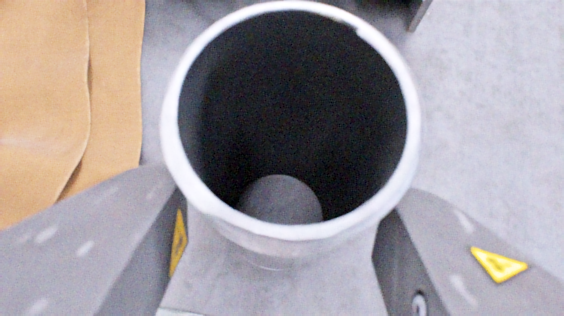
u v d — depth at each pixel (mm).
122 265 71
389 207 84
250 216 235
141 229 81
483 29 275
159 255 92
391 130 104
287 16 99
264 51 112
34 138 237
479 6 281
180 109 93
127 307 74
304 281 225
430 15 278
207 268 226
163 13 272
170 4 275
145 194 95
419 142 88
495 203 241
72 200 90
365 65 105
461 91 262
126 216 86
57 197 224
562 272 230
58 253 72
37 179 208
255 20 98
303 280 225
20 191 207
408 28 269
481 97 261
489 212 239
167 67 261
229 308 220
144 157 243
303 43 110
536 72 267
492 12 280
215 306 220
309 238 81
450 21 277
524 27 277
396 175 85
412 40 271
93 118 247
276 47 111
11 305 60
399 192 85
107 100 251
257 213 235
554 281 78
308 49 112
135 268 76
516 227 237
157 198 94
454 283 74
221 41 98
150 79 258
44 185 211
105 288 65
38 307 60
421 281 80
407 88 91
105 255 73
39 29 263
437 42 272
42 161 210
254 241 84
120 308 70
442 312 69
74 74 247
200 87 104
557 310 70
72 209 87
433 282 74
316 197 239
